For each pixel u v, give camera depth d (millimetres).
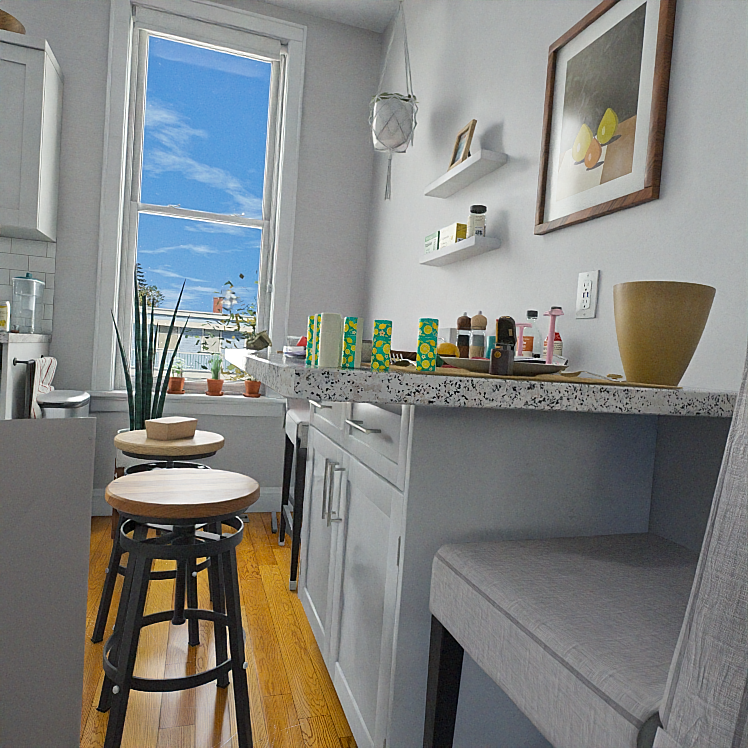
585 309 1336
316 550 1632
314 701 1451
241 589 2083
